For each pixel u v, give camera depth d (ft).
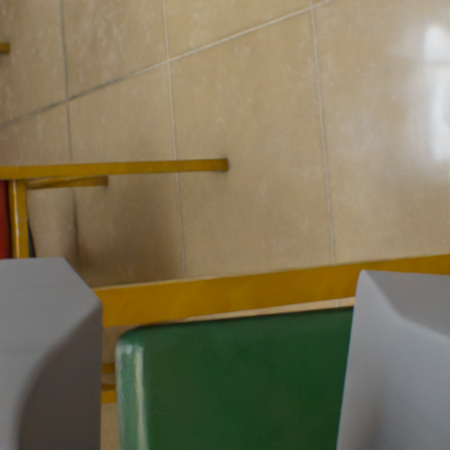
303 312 2.228
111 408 7.795
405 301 0.303
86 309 0.269
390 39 5.270
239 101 6.330
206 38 6.581
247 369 2.116
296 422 2.170
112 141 7.595
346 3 5.521
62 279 0.309
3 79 9.127
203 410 2.069
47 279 0.309
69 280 0.307
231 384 2.099
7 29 9.026
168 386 2.034
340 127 5.609
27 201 8.815
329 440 2.209
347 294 2.275
